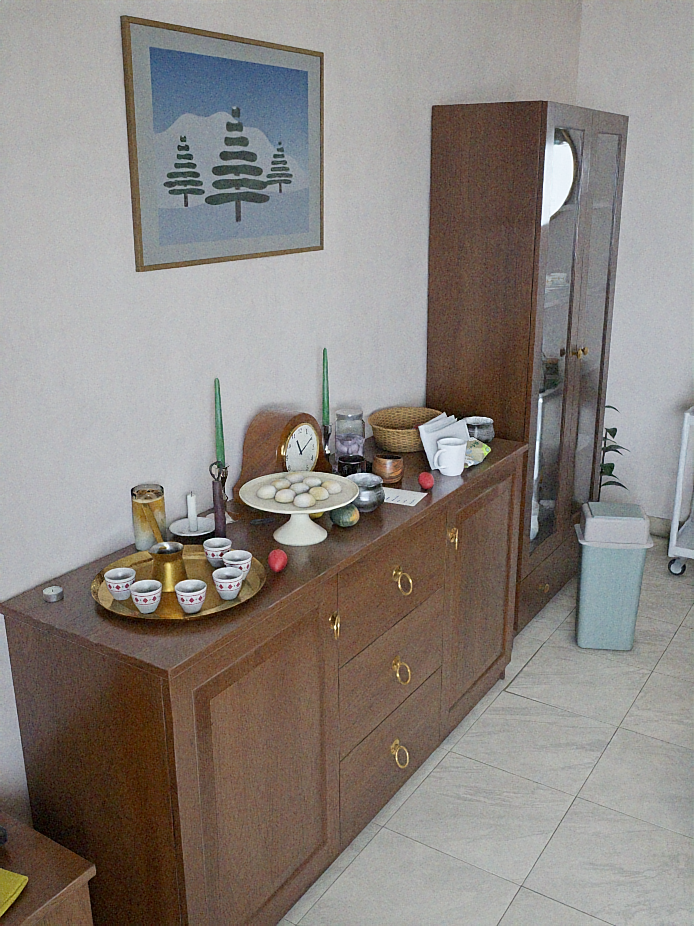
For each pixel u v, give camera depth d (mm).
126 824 1765
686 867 2259
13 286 1726
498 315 2999
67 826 1890
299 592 1864
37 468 1845
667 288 4049
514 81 3472
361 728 2227
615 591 3229
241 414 2382
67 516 1933
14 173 1686
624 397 4287
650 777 2604
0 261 1692
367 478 2330
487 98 3300
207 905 1788
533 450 3111
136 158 1908
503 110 2810
